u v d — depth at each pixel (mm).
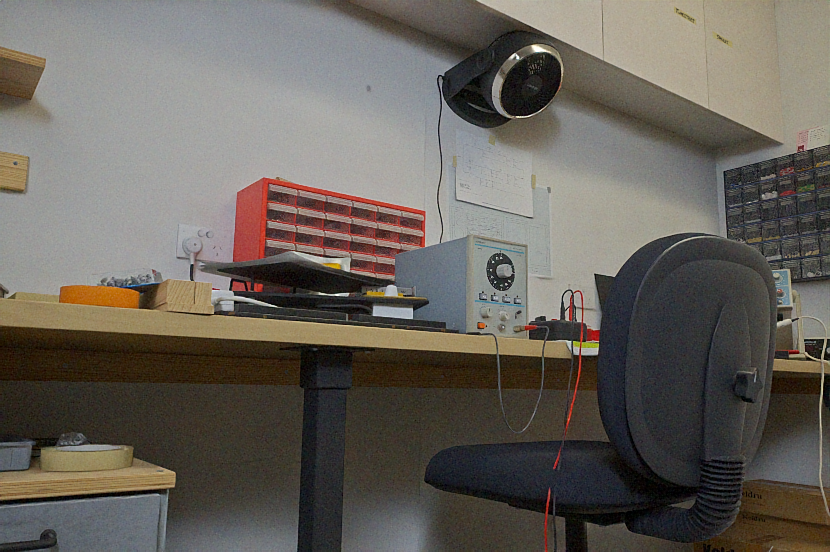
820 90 2486
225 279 1483
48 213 1289
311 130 1656
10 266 1242
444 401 1805
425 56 1906
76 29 1358
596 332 1471
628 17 2041
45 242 1280
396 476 1687
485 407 1888
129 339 921
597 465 1147
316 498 986
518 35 1783
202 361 1411
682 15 2230
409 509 1699
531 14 1771
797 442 2419
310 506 991
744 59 2454
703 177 2719
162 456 1362
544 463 1169
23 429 1224
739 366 1137
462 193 1922
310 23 1690
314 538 977
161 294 873
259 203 1403
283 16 1646
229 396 1458
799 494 2089
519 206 2058
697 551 2203
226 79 1538
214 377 1422
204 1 1528
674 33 2188
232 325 888
